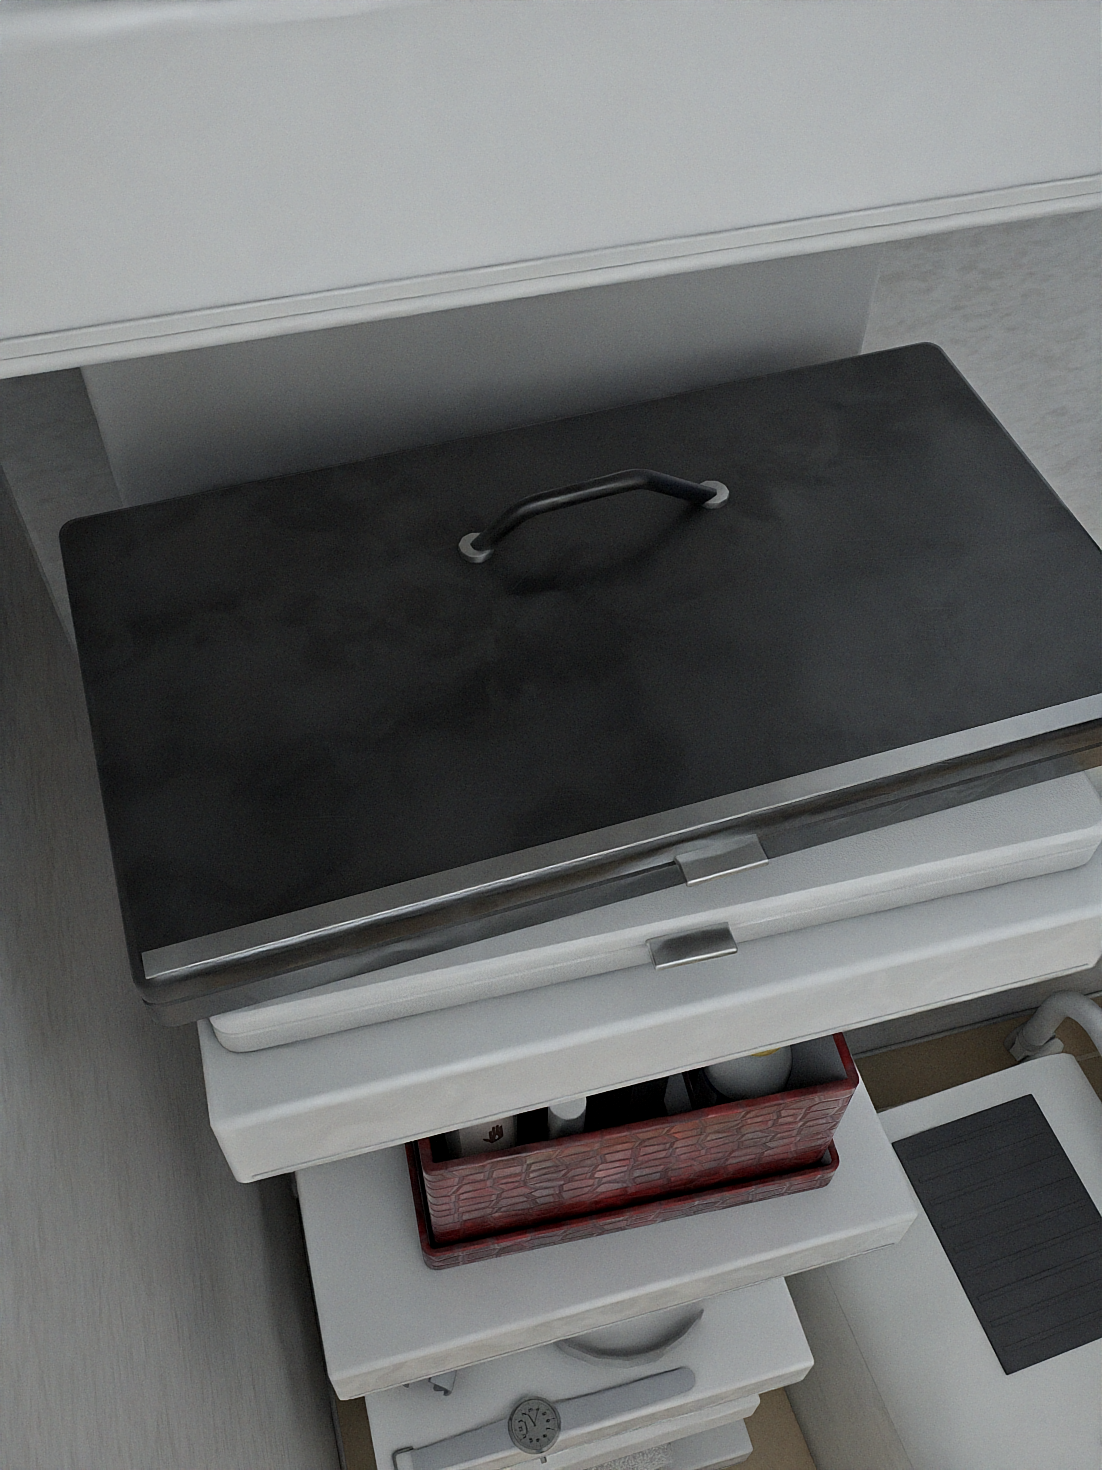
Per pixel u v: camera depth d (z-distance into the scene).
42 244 0.176
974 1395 0.970
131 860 0.390
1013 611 0.450
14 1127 0.383
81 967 0.526
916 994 0.458
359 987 0.399
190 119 0.169
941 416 0.508
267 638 0.440
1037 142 0.204
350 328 0.490
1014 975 0.468
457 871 0.388
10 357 0.187
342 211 0.184
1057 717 0.423
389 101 0.174
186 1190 0.673
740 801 0.403
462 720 0.421
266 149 0.174
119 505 0.608
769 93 0.187
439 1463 0.899
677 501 0.479
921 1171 1.057
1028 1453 0.948
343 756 0.412
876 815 0.423
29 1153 0.393
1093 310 0.670
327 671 0.432
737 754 0.414
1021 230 0.618
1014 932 0.440
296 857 0.391
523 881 0.388
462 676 0.431
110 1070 0.541
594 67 0.177
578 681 0.431
